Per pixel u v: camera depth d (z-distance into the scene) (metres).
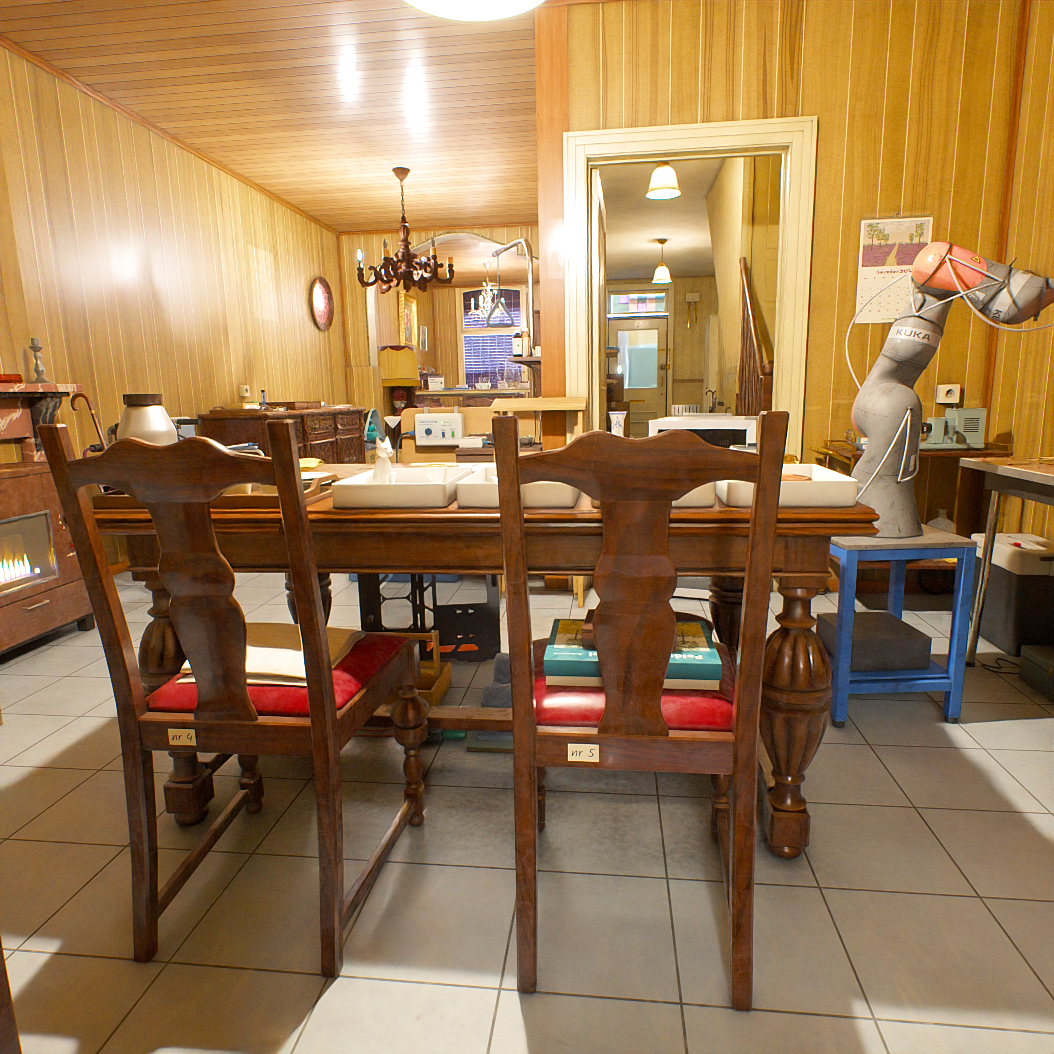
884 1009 1.132
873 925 1.308
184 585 1.129
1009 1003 1.138
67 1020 1.145
